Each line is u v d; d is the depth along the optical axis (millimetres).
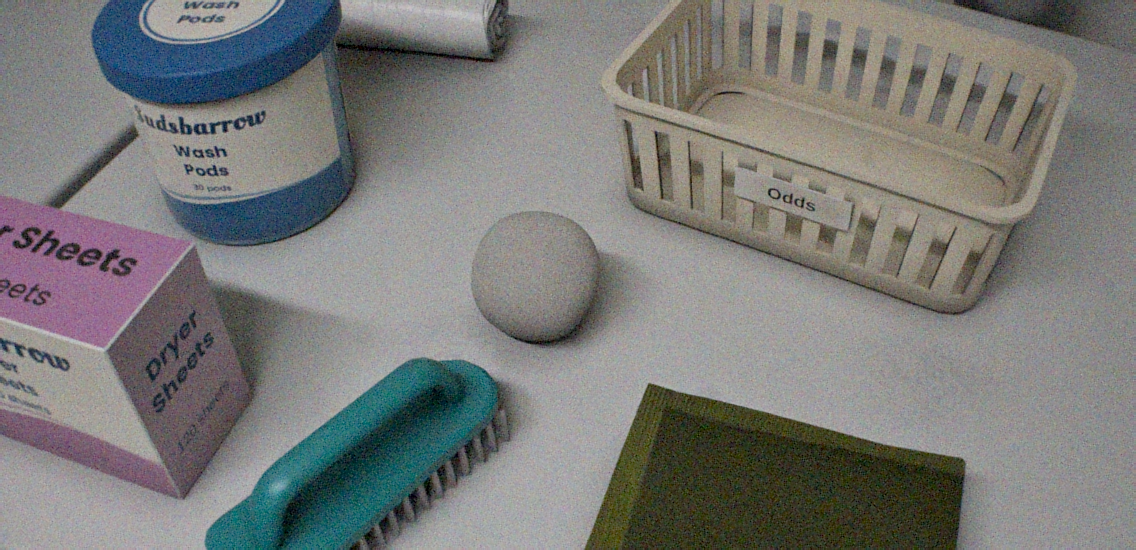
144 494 534
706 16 703
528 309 555
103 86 776
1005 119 729
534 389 575
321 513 485
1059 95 605
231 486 537
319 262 642
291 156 614
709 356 589
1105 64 777
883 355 587
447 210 670
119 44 565
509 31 805
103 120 747
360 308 617
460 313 613
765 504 484
